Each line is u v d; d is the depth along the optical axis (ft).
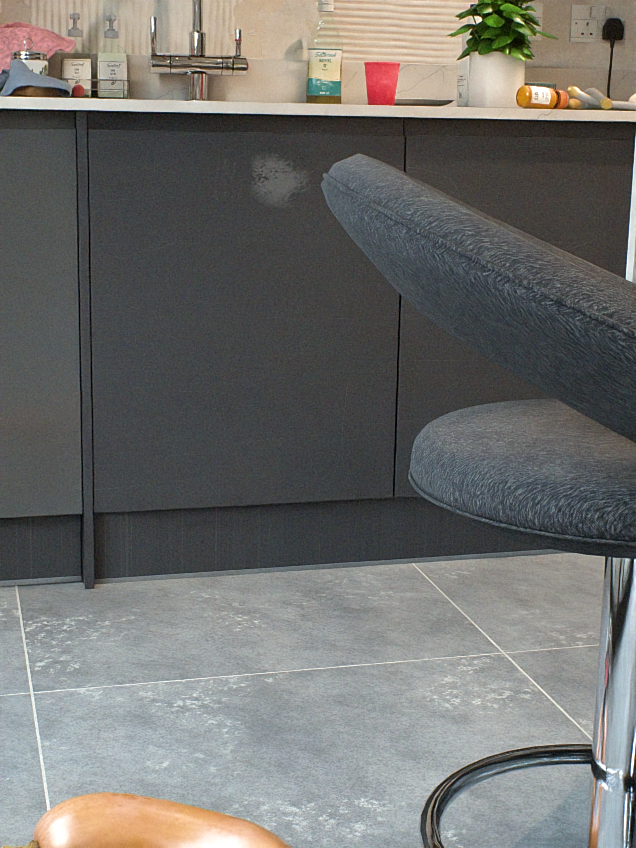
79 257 8.213
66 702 7.021
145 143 8.171
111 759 6.415
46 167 8.056
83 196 8.140
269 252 8.508
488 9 9.272
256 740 6.641
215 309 8.499
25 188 8.051
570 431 3.905
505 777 6.321
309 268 8.595
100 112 8.139
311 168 8.460
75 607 8.365
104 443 8.504
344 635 8.006
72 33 9.550
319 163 8.466
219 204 8.363
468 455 3.719
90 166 8.119
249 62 10.100
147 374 8.479
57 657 7.596
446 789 4.498
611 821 4.158
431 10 10.423
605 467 3.566
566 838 5.795
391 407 8.939
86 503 8.551
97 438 8.486
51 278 8.203
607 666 4.085
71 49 9.521
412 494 9.112
